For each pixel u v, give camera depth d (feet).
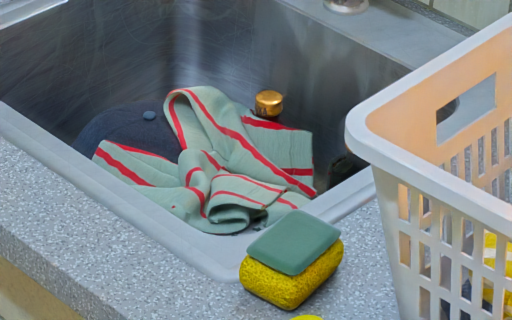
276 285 4.123
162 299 4.198
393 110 3.852
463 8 5.519
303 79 5.706
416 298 3.970
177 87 6.207
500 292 3.686
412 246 3.847
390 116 3.849
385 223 3.882
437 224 3.714
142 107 5.614
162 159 5.396
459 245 3.698
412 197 3.725
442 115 5.243
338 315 4.168
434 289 3.886
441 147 4.074
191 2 5.998
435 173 3.568
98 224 4.473
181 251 4.361
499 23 4.187
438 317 3.947
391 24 5.523
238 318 4.143
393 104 3.844
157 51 6.088
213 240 4.417
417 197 3.710
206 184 5.209
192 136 5.485
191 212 5.126
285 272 4.096
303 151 5.482
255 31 5.807
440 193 3.552
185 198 5.115
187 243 4.399
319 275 4.200
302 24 5.603
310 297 4.228
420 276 3.898
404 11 5.598
